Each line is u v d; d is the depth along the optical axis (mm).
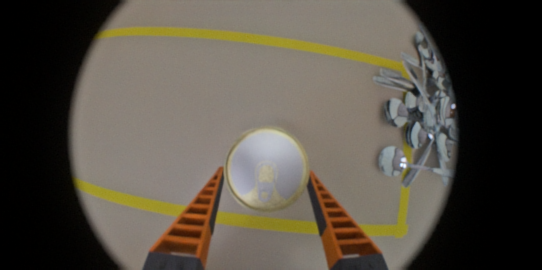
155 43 253
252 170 148
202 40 256
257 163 149
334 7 272
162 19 259
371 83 257
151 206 224
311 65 257
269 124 244
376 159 243
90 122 235
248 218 228
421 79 263
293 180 148
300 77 254
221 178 139
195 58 252
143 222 221
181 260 81
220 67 252
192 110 243
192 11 262
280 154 151
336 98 252
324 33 265
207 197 120
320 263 223
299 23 265
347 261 86
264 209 146
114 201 223
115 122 236
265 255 222
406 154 245
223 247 222
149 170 230
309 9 270
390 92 257
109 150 231
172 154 234
